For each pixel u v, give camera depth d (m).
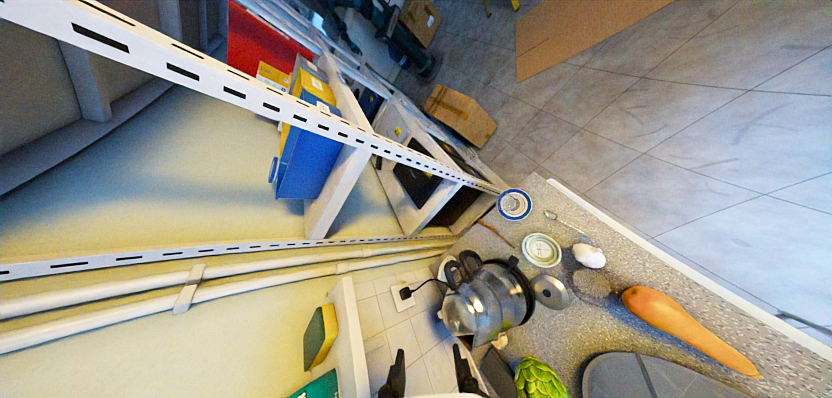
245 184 0.626
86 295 0.331
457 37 2.266
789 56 0.885
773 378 0.339
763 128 0.872
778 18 0.921
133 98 0.632
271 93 0.284
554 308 0.492
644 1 1.175
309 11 4.580
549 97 1.408
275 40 0.987
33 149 0.444
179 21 0.753
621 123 1.118
